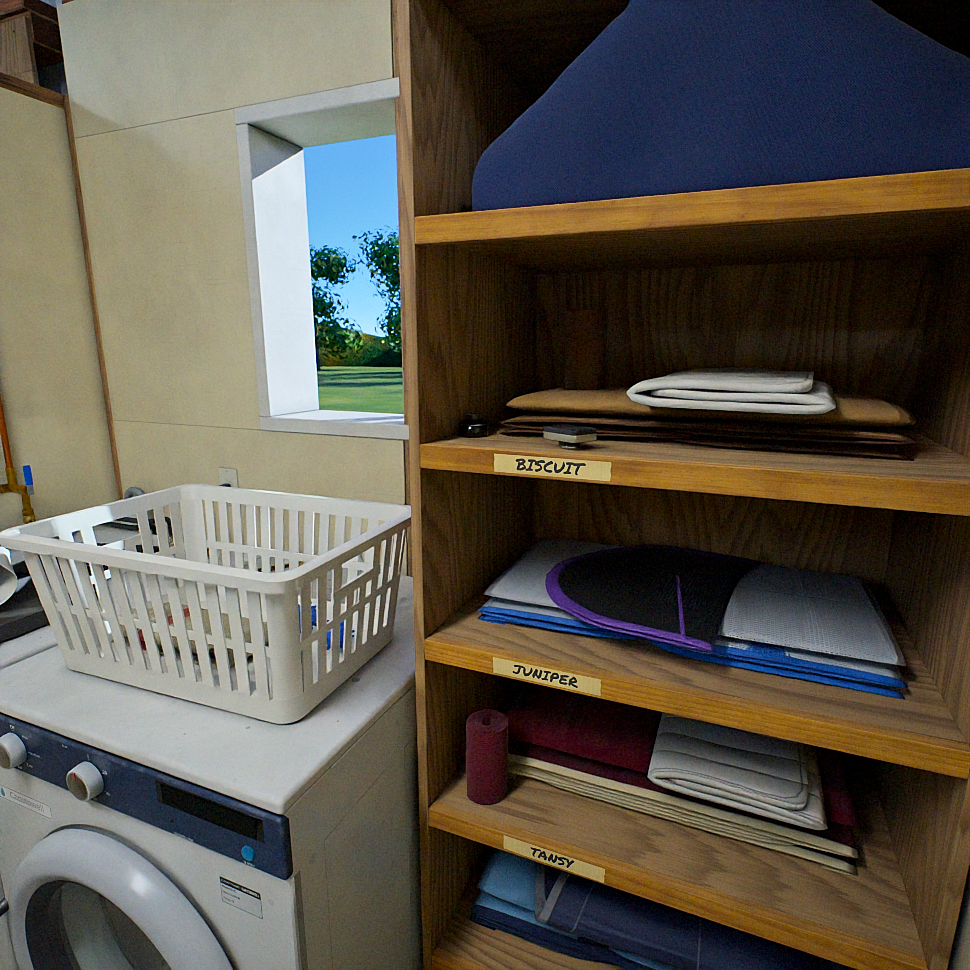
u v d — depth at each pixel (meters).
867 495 0.701
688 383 0.826
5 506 1.728
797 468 0.745
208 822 0.826
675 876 0.924
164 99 1.638
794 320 1.167
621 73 0.741
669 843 0.986
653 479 0.792
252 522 1.298
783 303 1.168
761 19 0.677
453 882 1.199
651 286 1.253
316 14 1.422
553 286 1.330
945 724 0.769
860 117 0.665
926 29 0.932
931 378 1.017
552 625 1.014
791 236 0.877
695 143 0.736
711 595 1.019
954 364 0.910
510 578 1.126
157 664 0.966
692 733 1.064
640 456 0.824
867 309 1.118
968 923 0.754
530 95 1.181
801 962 0.977
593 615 0.946
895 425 0.826
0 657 1.117
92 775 0.893
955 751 0.721
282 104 1.499
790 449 0.848
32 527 1.041
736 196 0.690
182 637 0.922
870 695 0.833
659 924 1.039
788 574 1.134
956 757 0.721
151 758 0.851
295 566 1.269
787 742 1.042
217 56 1.547
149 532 1.249
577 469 0.828
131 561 0.887
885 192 0.638
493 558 1.244
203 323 1.745
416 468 0.927
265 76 1.507
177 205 1.694
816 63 0.667
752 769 0.977
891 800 1.014
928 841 0.829
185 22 1.563
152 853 0.904
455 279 0.977
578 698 1.228
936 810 0.811
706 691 0.840
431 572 0.991
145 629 0.948
